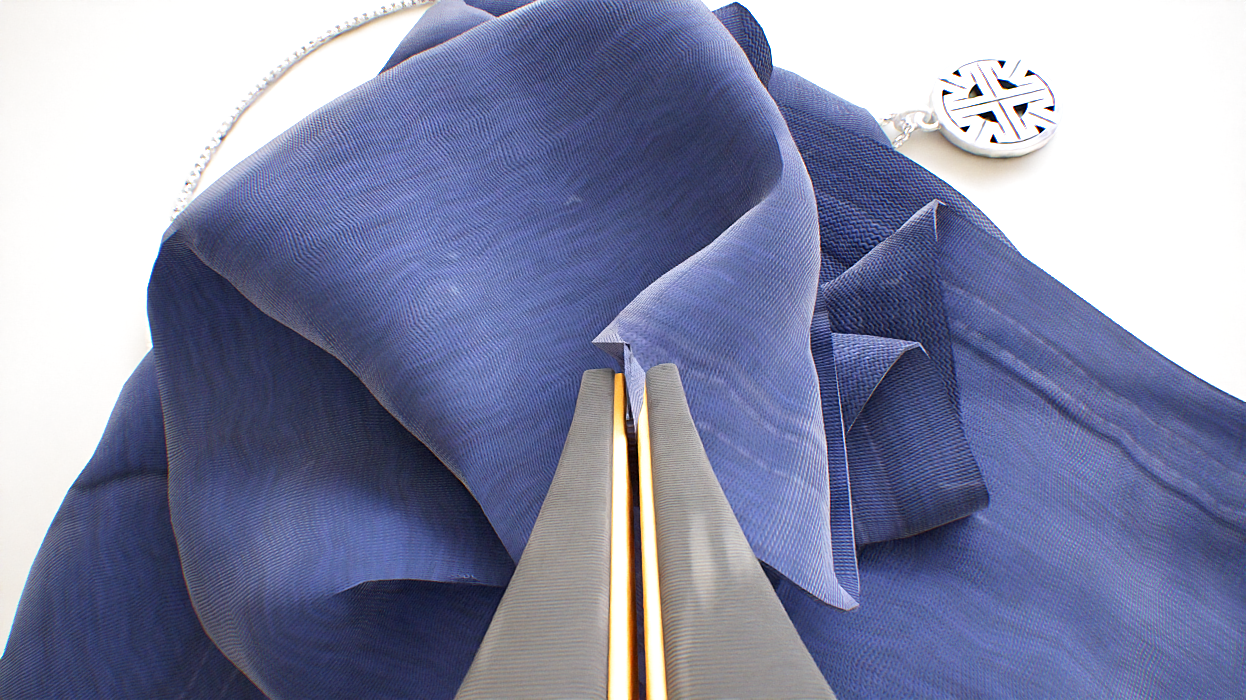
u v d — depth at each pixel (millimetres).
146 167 184
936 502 114
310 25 197
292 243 115
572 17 132
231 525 114
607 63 131
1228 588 123
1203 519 127
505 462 111
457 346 113
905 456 118
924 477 116
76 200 182
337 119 126
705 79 124
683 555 64
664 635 58
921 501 115
